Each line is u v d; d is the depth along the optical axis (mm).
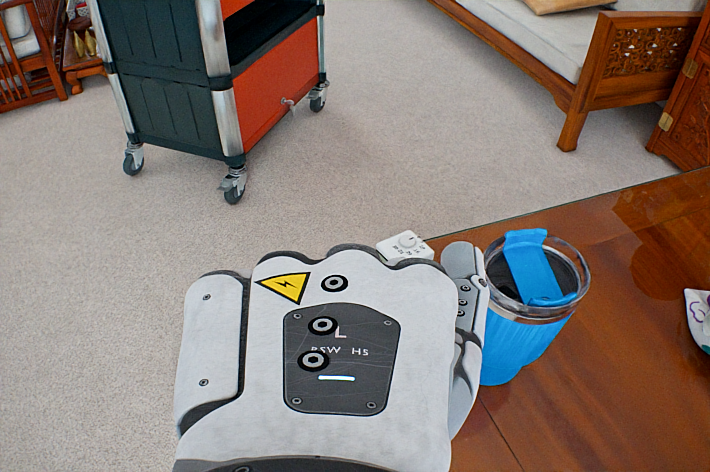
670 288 748
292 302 155
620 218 846
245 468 86
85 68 2475
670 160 2209
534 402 632
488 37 2412
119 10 1494
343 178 2085
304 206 1982
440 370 139
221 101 1657
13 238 1871
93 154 2201
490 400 636
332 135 2267
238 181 1918
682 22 1779
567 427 606
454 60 2728
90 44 2400
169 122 1848
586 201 872
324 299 157
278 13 1970
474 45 2858
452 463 580
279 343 141
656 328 700
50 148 2240
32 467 1280
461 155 2186
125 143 2247
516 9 2249
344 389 128
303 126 2311
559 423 610
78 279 1746
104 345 1574
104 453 1332
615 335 695
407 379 134
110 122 2359
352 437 116
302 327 146
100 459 1319
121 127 2329
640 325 705
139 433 1382
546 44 2062
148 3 1438
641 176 2126
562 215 849
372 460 112
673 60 1985
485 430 608
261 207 1979
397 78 2587
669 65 1998
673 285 752
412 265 173
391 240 728
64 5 3243
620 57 1986
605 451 580
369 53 2762
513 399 635
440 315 156
